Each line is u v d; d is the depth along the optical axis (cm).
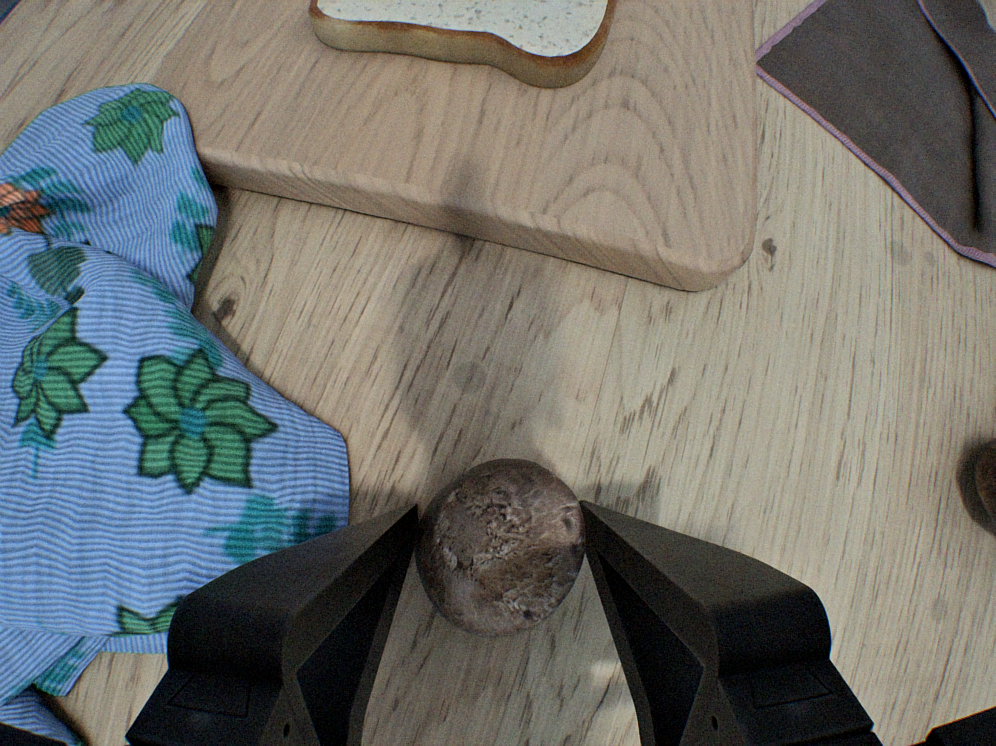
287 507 12.5
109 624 10.3
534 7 15.8
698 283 16.0
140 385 11.6
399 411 15.3
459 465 15.0
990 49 22.2
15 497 10.2
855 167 19.5
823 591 14.6
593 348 16.3
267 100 15.5
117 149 13.4
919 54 22.5
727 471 15.5
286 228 16.6
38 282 11.5
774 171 18.9
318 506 13.1
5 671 10.4
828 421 16.2
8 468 10.5
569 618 14.0
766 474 15.6
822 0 22.5
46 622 9.8
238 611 6.3
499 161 15.4
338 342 15.7
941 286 18.3
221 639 6.0
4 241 10.7
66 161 12.1
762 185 18.6
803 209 18.5
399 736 12.7
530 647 13.7
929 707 13.6
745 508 15.2
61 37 18.7
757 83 20.3
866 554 15.0
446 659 13.4
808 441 16.0
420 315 16.1
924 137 20.2
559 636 13.8
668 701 8.4
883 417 16.4
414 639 13.5
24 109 17.4
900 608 14.6
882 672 13.9
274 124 15.2
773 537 15.0
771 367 16.6
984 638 14.4
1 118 17.2
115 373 11.5
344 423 15.0
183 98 15.3
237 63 15.9
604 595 11.4
